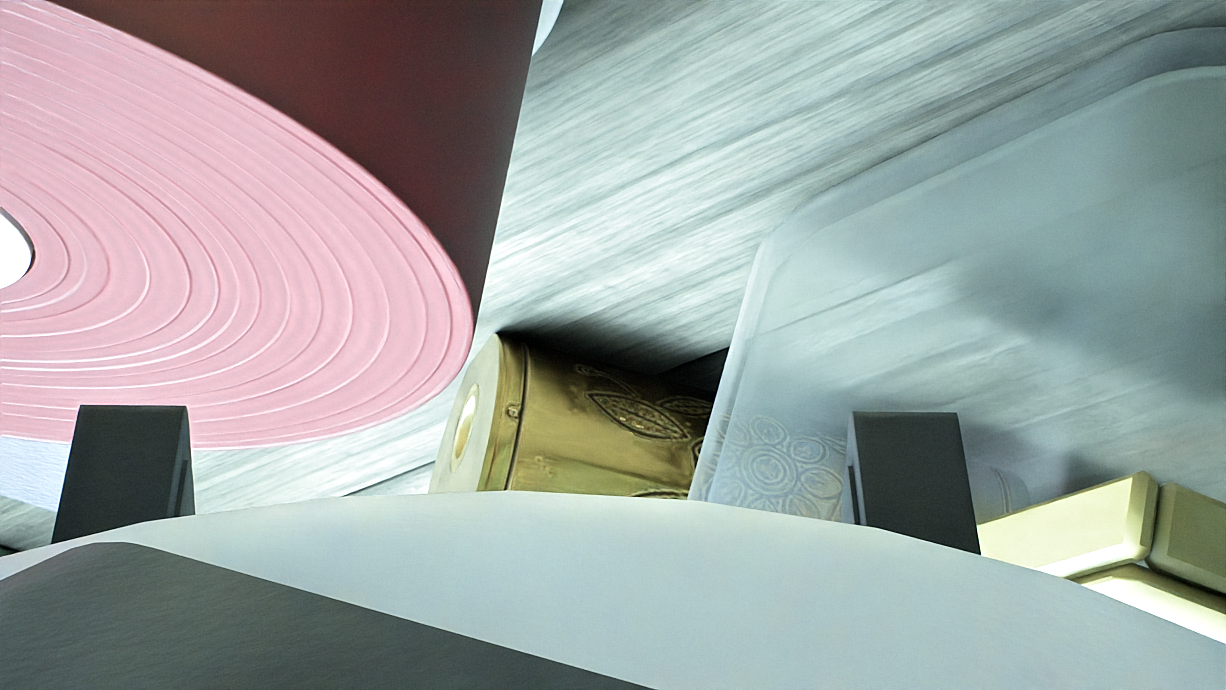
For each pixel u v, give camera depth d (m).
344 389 0.374
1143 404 0.446
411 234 0.331
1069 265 0.410
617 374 0.460
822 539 0.107
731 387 0.467
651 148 0.400
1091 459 0.468
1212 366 0.430
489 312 0.457
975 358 0.442
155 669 0.095
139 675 0.095
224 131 0.316
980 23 0.357
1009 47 0.361
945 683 0.100
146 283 0.356
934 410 0.461
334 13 0.315
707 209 0.414
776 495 0.454
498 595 0.101
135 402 0.391
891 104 0.378
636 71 0.382
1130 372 0.437
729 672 0.098
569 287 0.444
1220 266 0.402
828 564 0.105
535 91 0.392
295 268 0.344
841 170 0.397
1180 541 0.310
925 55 0.366
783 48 0.371
